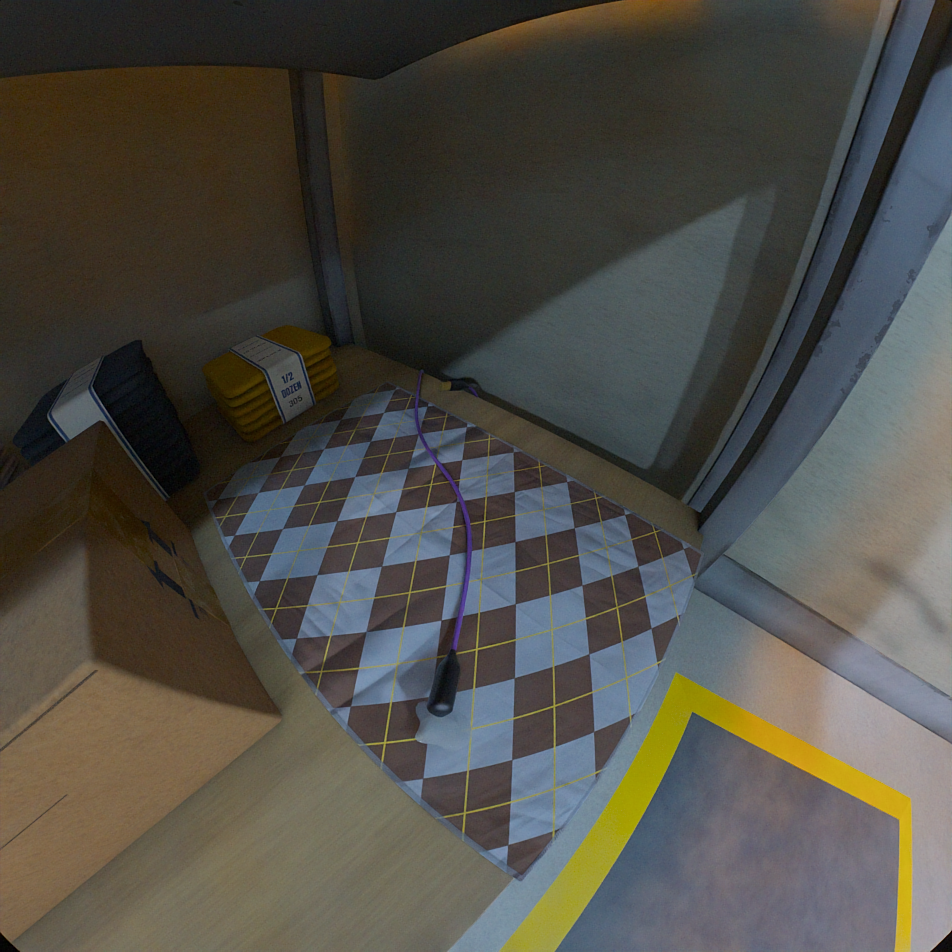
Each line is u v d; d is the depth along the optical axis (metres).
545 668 0.194
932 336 0.106
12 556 0.066
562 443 0.363
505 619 0.221
